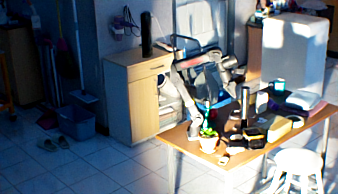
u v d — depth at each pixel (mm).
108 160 3783
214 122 2729
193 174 3553
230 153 2361
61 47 4230
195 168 3633
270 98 3021
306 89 4509
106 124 4158
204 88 3673
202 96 3682
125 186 3424
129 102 3778
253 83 5319
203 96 3691
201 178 3498
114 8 3870
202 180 3472
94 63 3992
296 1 5530
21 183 3498
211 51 2339
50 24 4424
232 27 4981
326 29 4471
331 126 4250
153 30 4232
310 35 4288
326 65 5837
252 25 4953
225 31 5052
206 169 3615
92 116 4162
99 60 3913
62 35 4299
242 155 2363
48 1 4323
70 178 3545
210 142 2357
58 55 4331
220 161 2309
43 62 4573
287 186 3147
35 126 4413
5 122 4513
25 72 4664
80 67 4068
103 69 3966
